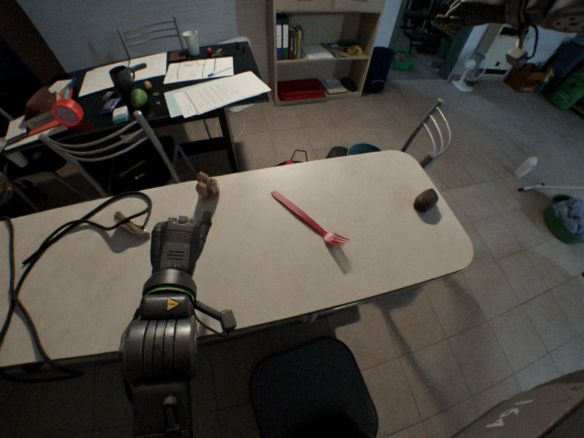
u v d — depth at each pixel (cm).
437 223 48.8
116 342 35.2
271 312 38.8
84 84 104.9
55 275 40.5
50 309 37.1
